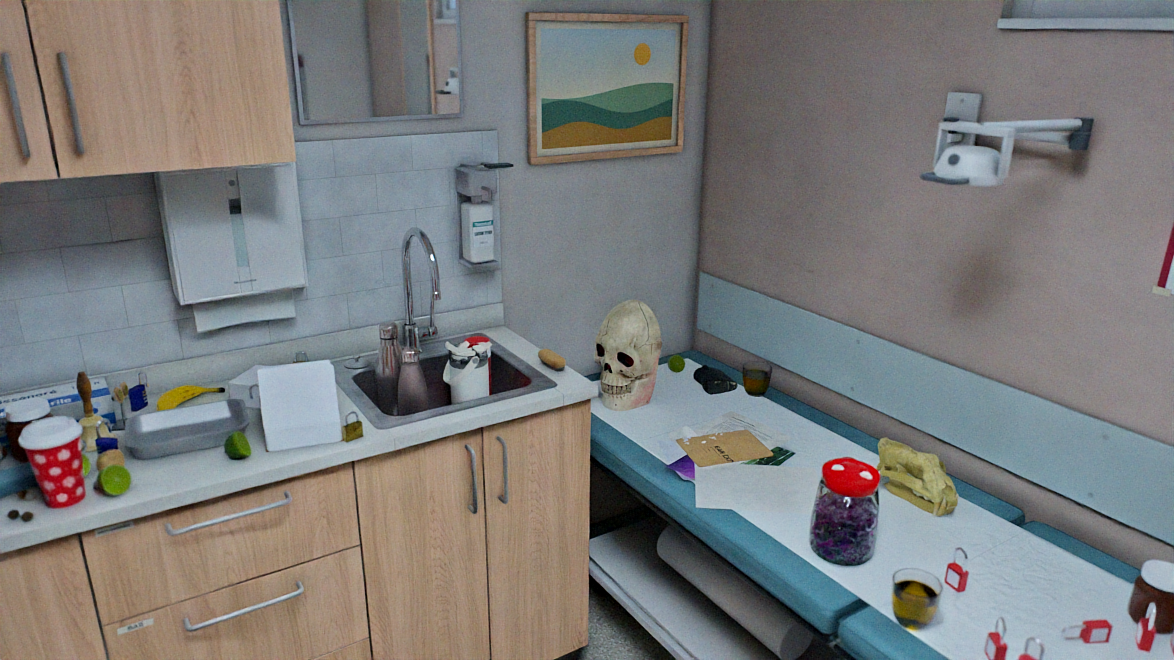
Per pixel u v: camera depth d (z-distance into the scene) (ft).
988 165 4.866
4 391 5.879
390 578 6.195
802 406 7.857
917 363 6.879
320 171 6.624
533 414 6.474
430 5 6.698
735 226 8.512
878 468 6.459
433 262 6.428
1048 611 5.117
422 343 7.488
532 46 7.259
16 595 4.813
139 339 6.260
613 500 9.516
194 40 4.992
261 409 5.959
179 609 5.373
